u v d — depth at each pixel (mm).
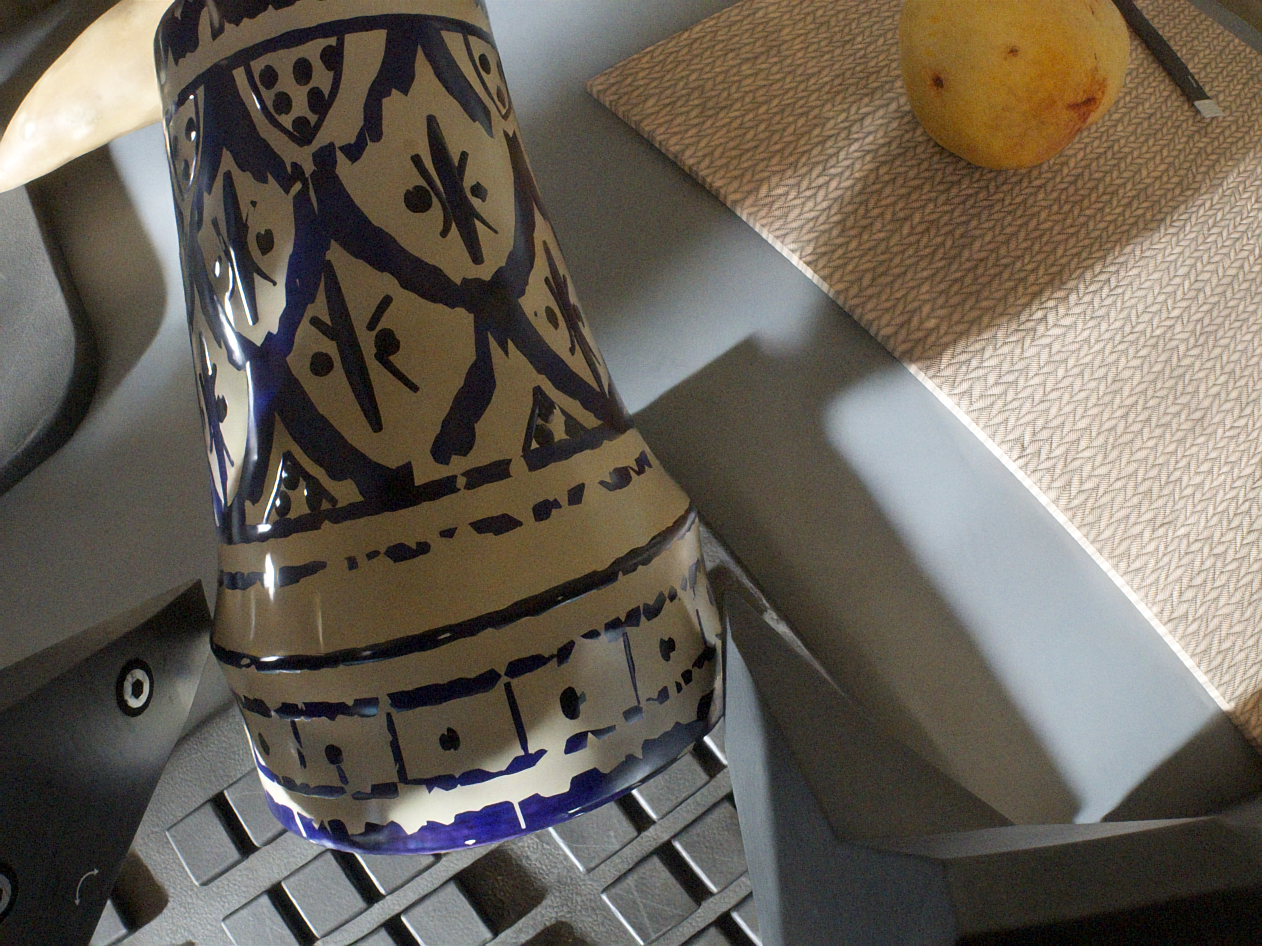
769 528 221
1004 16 205
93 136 247
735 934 171
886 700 204
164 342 246
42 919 84
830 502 224
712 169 262
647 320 246
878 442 230
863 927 60
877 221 254
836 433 231
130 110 247
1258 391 232
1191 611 205
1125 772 194
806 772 78
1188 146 273
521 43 293
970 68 216
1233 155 273
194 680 121
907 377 238
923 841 61
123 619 109
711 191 263
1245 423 227
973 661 207
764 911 94
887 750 81
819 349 242
